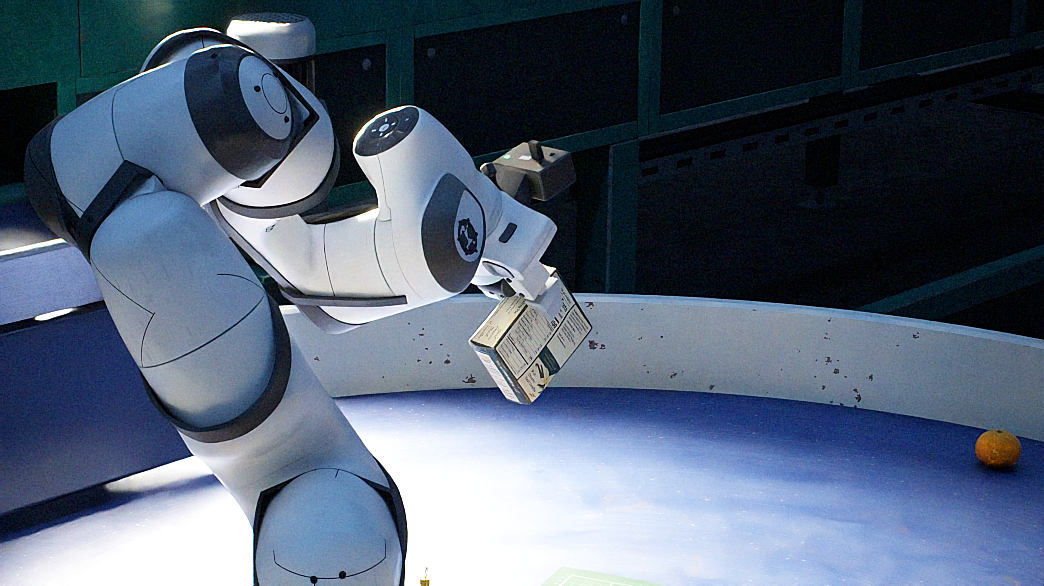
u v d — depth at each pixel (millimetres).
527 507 2920
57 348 2952
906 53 4789
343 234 2186
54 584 2670
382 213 2167
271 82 1812
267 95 1801
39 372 2919
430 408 3273
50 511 2883
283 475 1867
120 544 2786
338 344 3318
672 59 4237
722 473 3046
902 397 3285
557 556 2772
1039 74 5351
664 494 2971
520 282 2307
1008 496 2984
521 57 3941
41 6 3206
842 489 2998
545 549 2792
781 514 2912
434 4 3760
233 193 1987
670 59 4233
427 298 2173
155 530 2829
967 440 3183
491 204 2255
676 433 3191
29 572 2702
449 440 3149
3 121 3342
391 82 3723
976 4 4947
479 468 3049
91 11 3269
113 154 1808
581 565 2747
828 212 7712
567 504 2932
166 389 1791
